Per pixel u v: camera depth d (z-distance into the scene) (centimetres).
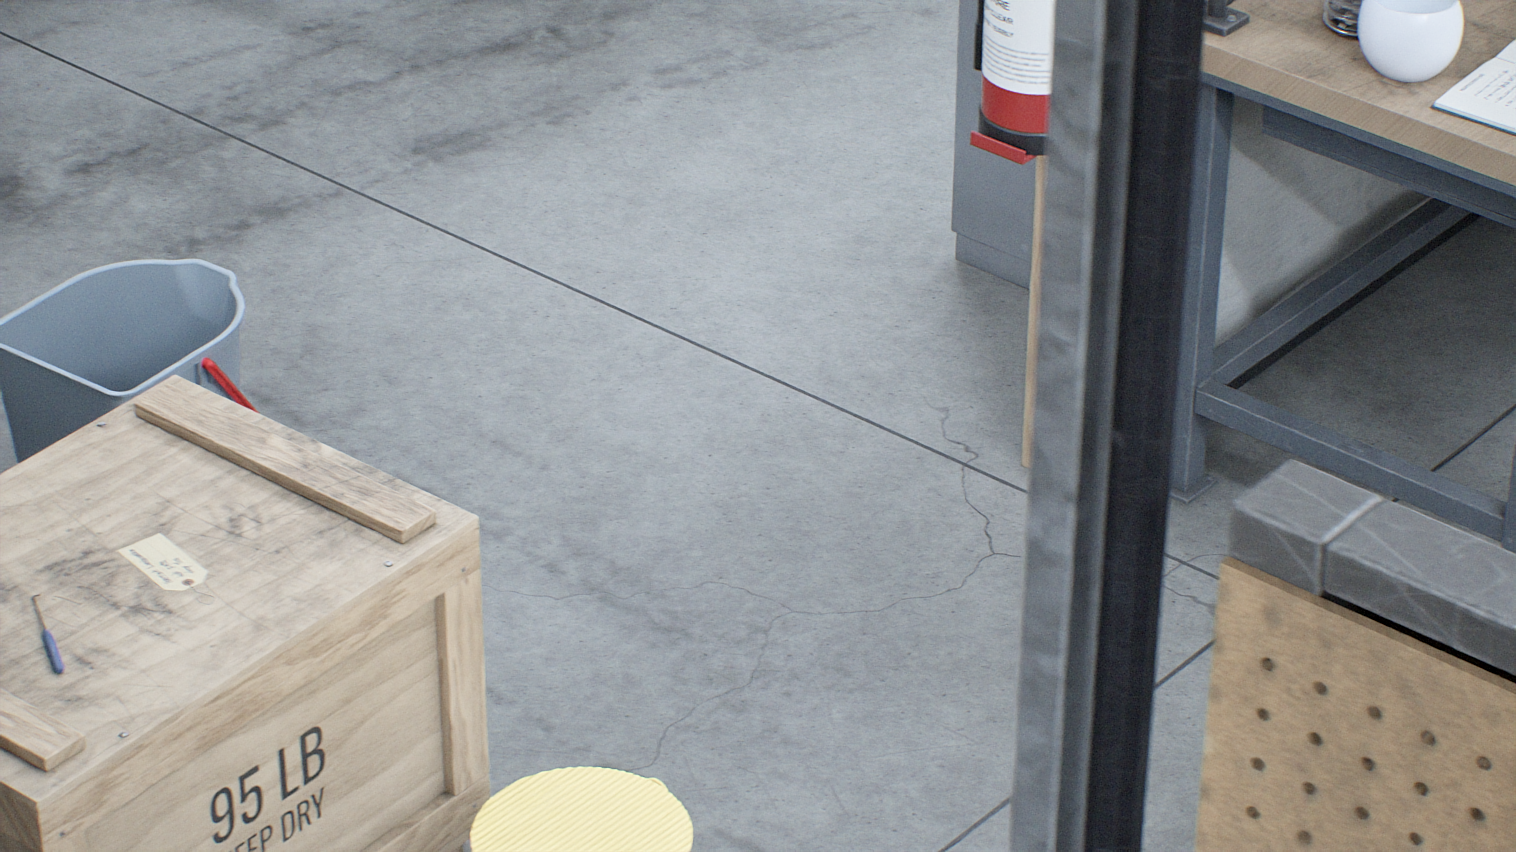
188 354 573.6
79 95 669.0
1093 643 162.4
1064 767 164.5
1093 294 151.7
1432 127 497.9
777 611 537.2
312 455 469.6
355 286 613.0
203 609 445.3
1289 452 544.7
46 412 549.9
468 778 479.5
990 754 509.3
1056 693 162.0
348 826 465.9
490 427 577.6
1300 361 593.5
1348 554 149.7
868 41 685.9
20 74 675.9
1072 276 151.3
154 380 539.1
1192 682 522.8
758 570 545.7
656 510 558.6
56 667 433.9
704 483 564.7
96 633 441.3
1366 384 587.8
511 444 573.6
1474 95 502.5
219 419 476.6
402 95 668.5
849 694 520.7
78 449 474.3
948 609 537.5
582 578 544.0
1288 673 153.6
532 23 692.1
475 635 469.9
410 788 473.6
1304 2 528.2
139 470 470.3
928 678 523.8
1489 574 148.3
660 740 512.0
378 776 467.3
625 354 595.3
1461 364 592.8
